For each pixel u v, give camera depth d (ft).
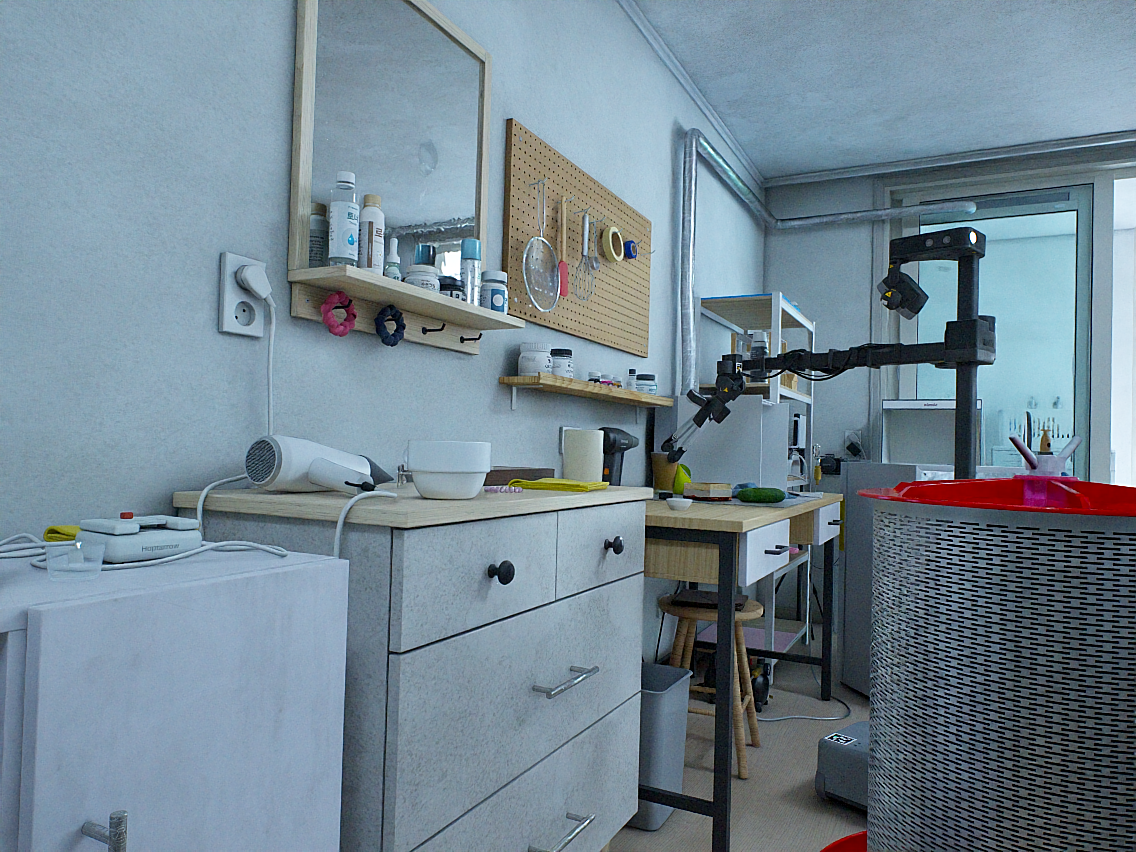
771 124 11.240
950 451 12.334
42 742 1.870
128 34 3.433
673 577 5.541
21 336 3.065
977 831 2.395
